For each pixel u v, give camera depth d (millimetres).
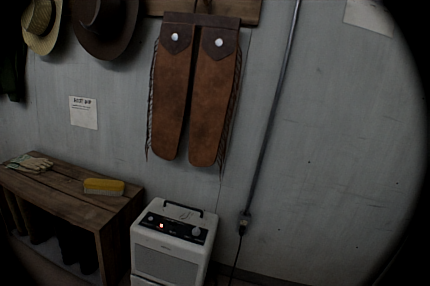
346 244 911
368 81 693
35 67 1042
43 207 800
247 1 695
